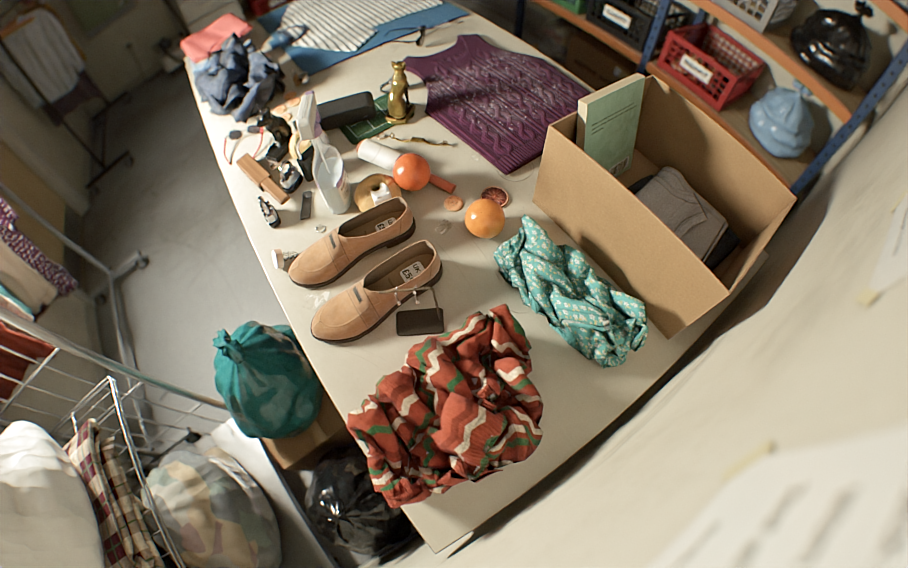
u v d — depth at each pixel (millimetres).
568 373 688
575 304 641
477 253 778
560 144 630
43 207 1492
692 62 1284
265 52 1083
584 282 693
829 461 124
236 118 914
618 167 820
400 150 885
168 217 1897
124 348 1597
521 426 583
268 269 772
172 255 1796
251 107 919
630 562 203
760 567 108
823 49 778
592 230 712
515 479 622
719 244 747
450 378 592
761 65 1232
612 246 690
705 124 670
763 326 438
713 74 1243
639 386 676
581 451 732
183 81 2468
